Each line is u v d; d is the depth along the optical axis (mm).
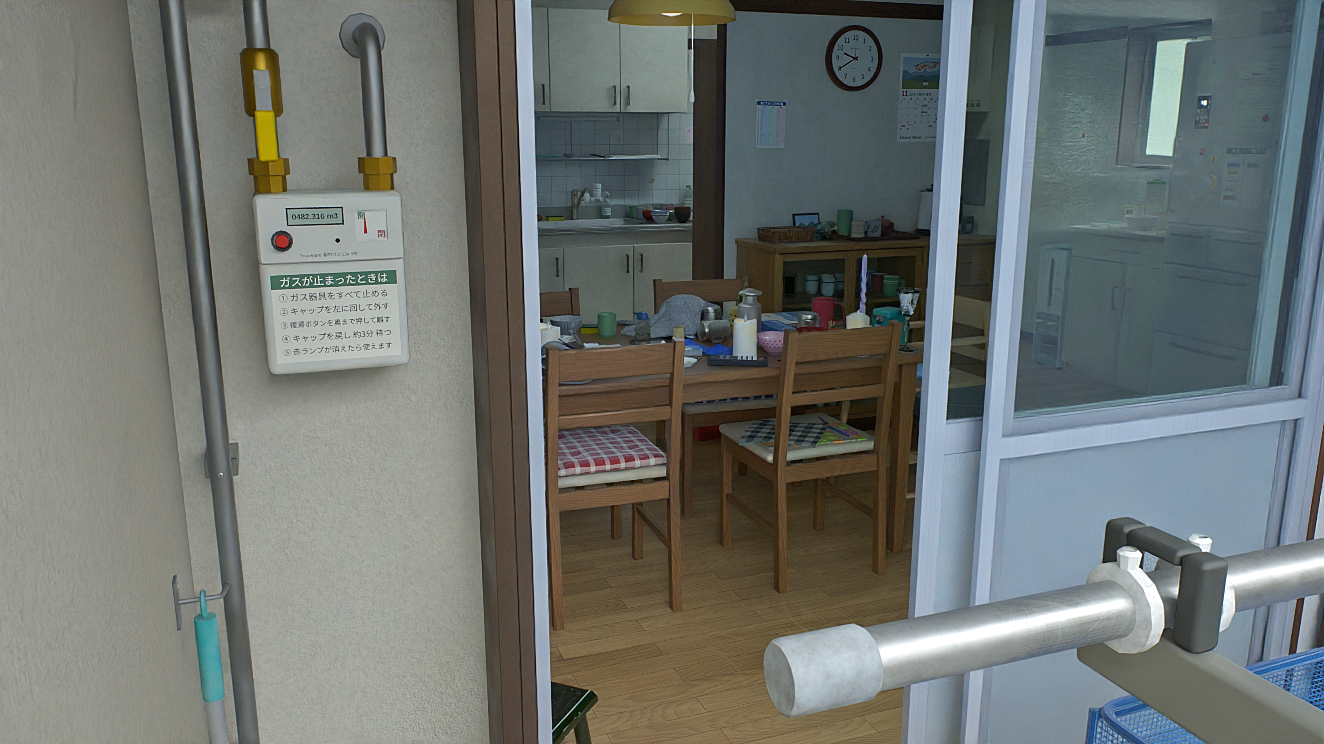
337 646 1525
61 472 664
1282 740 470
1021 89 1757
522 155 1471
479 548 1573
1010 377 1916
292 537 1466
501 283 1375
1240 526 2249
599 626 2971
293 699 1518
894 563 3402
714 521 3766
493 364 1395
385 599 1536
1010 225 1810
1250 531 2221
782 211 4901
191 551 1420
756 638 2901
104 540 793
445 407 1506
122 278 1011
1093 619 509
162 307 1341
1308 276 2118
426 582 1554
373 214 1273
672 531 3019
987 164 7220
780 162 4843
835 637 466
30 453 588
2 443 532
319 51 1344
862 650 463
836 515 3825
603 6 6563
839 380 3264
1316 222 2119
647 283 6453
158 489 1142
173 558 1224
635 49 6330
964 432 1950
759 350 3339
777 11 4663
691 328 3587
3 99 599
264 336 1395
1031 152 1801
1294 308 2177
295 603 1488
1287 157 2098
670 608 3079
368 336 1309
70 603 657
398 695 1576
